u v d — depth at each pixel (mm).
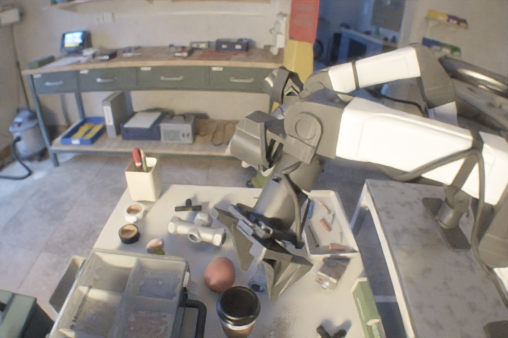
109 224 631
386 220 642
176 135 2016
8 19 1715
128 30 2079
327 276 509
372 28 5259
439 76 442
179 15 2027
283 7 1990
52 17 1955
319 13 6038
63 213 1626
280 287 359
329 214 701
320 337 431
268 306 483
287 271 345
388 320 900
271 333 437
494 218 210
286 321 458
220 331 436
